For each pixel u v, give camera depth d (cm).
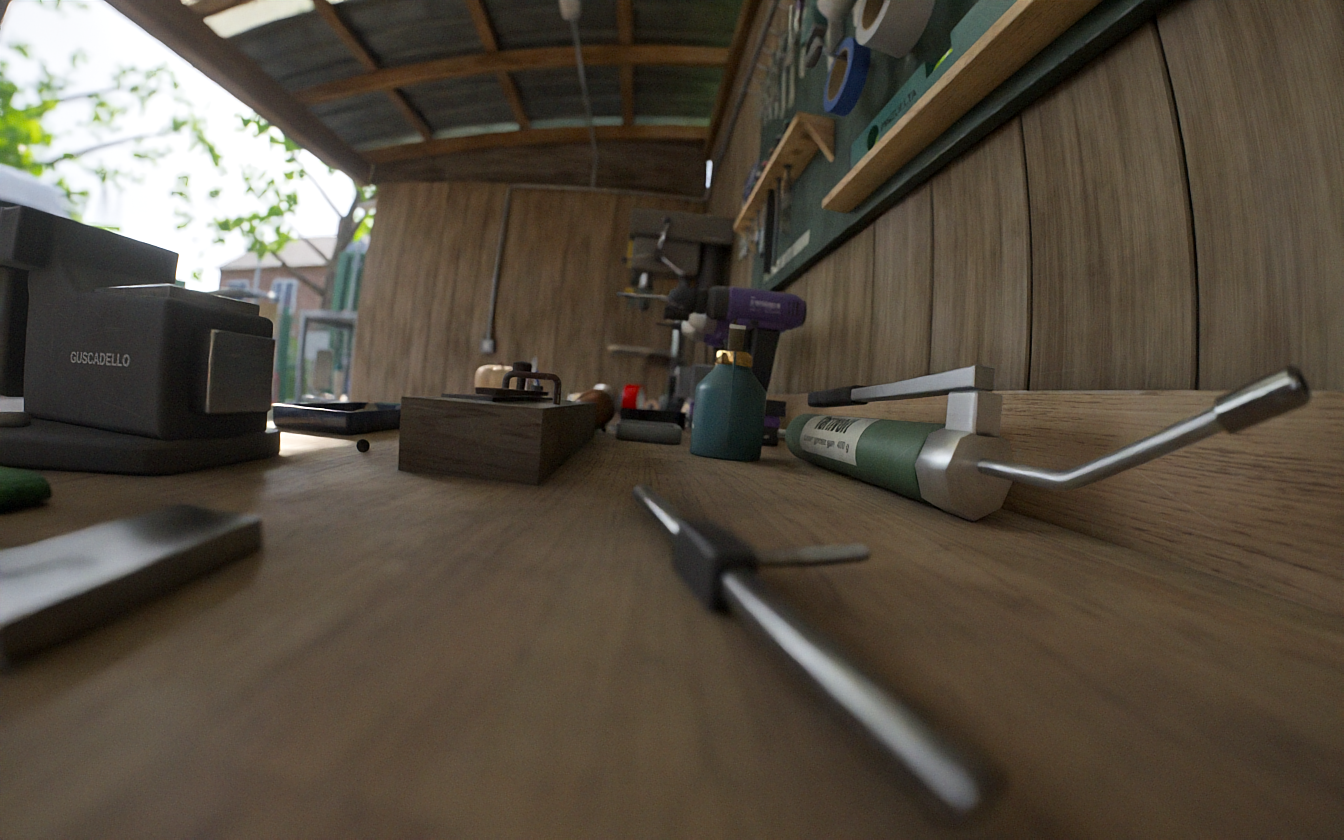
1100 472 16.4
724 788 5.8
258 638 7.1
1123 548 19.4
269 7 128.4
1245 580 12.7
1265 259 13.3
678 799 5.5
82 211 381.4
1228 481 14.2
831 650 7.7
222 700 5.2
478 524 17.7
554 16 179.0
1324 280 10.6
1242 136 13.3
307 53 164.8
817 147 77.0
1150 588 13.4
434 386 281.3
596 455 42.9
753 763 6.4
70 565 5.5
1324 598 9.2
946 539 21.3
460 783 5.2
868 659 9.8
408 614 9.7
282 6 130.7
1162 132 18.1
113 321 15.0
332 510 16.2
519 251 280.9
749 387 49.0
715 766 6.3
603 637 10.3
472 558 14.0
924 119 38.1
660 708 7.8
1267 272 13.3
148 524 8.5
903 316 52.4
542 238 281.6
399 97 216.5
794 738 7.0
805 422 52.0
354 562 11.9
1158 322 20.2
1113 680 7.8
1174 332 19.1
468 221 276.7
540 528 18.4
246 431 22.1
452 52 193.4
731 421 48.7
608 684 8.4
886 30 38.7
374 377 277.2
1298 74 9.8
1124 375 22.9
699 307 73.4
